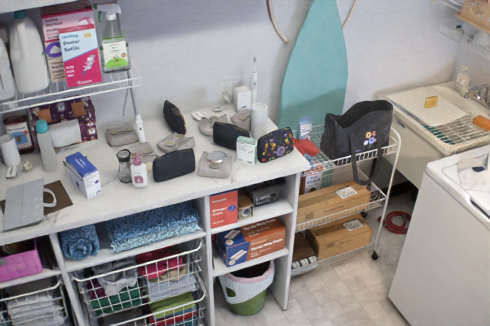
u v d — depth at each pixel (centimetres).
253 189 217.8
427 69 280.5
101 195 176.9
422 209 214.6
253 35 222.4
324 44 229.6
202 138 210.4
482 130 237.7
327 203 245.2
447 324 211.2
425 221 214.1
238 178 187.6
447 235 201.6
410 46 265.3
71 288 183.8
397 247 290.3
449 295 206.8
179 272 213.3
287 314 248.8
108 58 175.1
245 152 192.7
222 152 193.1
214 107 231.6
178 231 194.5
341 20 237.5
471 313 194.5
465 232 190.6
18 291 195.2
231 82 230.6
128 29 196.8
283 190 216.7
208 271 210.1
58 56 169.8
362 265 278.1
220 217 198.1
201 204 193.6
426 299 223.5
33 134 203.0
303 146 227.5
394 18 250.2
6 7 142.1
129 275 205.4
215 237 222.2
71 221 164.6
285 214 220.4
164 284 212.2
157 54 208.2
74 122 196.1
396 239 296.1
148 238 189.6
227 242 212.4
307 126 235.2
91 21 168.3
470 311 195.0
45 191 174.4
